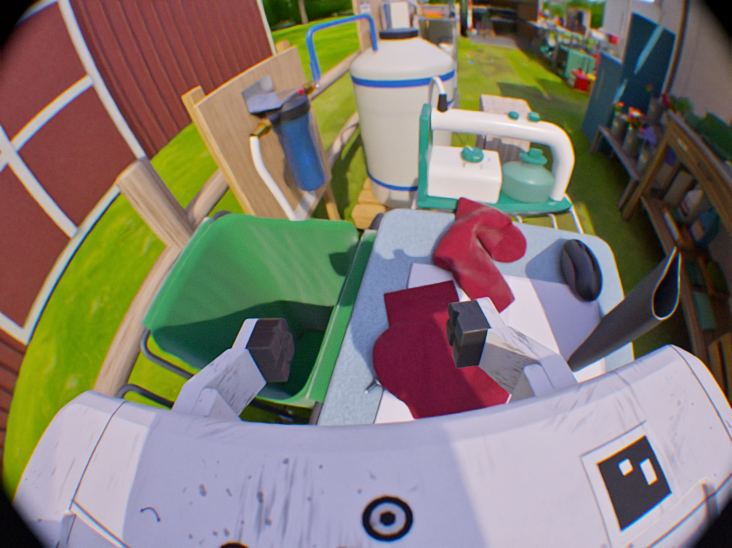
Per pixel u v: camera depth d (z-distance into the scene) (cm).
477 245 33.8
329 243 58.0
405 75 86.0
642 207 133.0
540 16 389.3
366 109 105.9
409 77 86.6
